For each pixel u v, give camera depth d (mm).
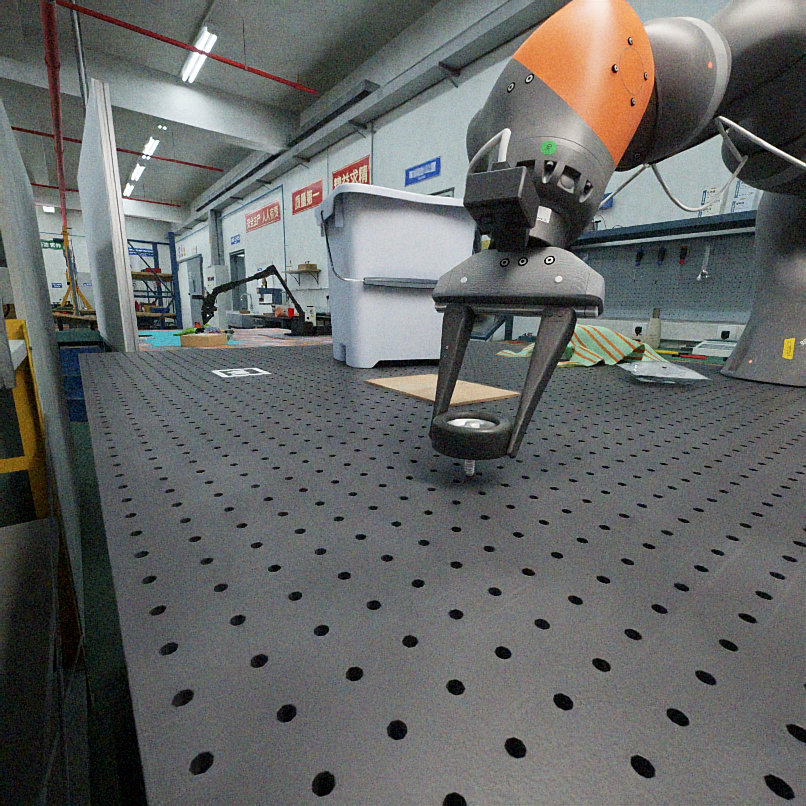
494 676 149
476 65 3521
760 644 166
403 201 806
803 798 113
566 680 148
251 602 183
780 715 137
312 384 688
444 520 257
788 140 616
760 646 165
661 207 2570
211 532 237
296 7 3870
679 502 290
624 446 408
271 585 194
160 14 4009
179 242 13220
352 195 775
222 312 9666
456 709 136
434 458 363
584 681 148
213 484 300
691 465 361
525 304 338
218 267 9432
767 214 827
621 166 502
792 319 789
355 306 839
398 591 192
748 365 840
